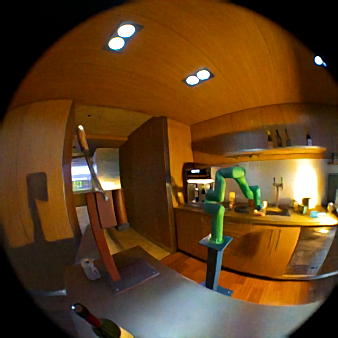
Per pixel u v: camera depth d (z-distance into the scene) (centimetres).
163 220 201.7
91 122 163.4
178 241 195.1
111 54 42.1
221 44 41.3
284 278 72.2
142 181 239.4
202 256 160.3
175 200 200.5
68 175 129.8
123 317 19.6
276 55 28.2
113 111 152.2
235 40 32.4
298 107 83.3
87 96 84.5
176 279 45.7
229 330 12.9
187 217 175.4
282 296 48.5
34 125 43.0
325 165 67.9
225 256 132.9
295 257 66.2
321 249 40.0
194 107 158.1
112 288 34.6
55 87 40.0
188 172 197.5
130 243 231.6
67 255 73.9
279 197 130.5
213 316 21.7
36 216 52.6
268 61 41.7
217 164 200.6
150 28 25.5
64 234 77.4
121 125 211.3
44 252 50.1
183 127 217.2
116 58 49.0
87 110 123.5
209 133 204.9
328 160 62.0
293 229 74.3
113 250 118.5
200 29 28.1
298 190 107.5
